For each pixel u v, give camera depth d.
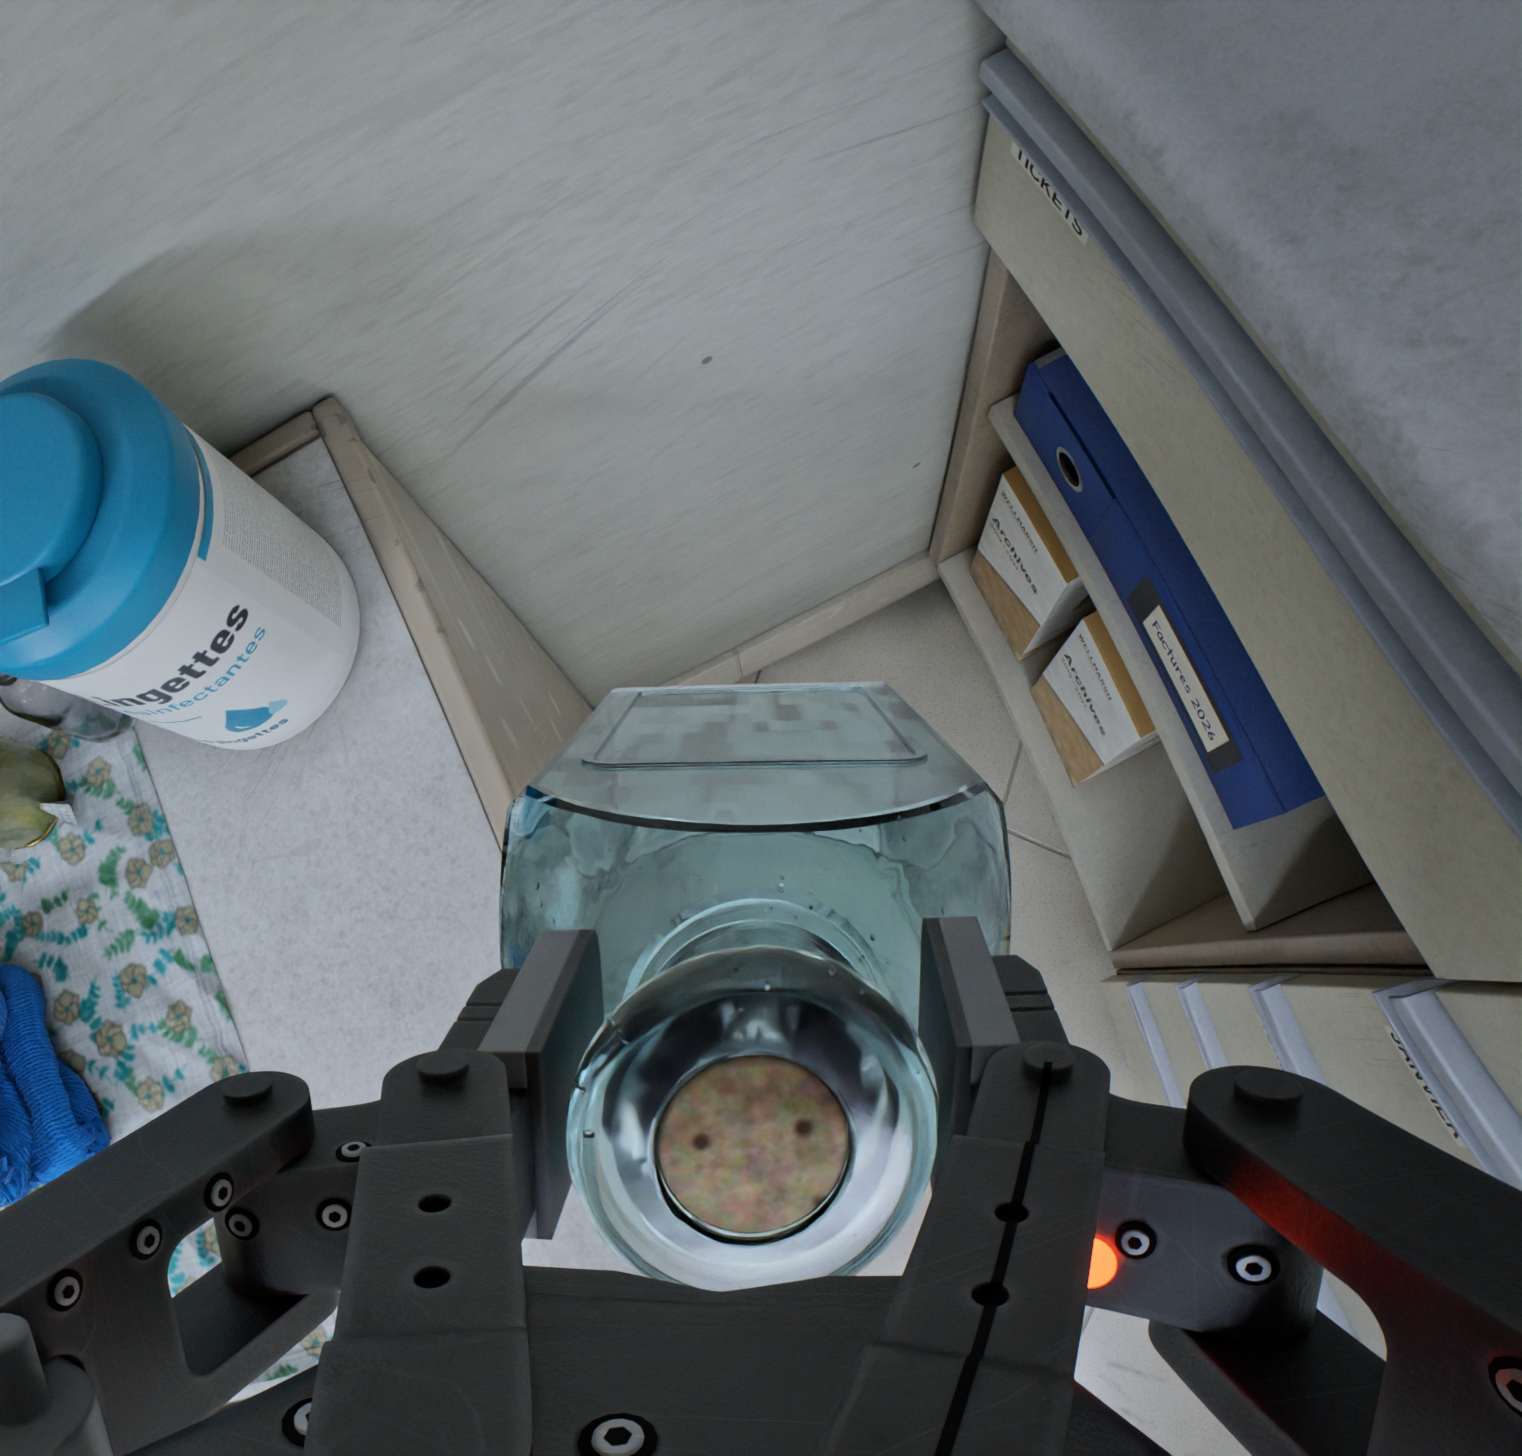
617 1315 0.074
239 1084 0.116
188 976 0.533
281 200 0.407
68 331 0.441
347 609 0.494
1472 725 0.296
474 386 0.561
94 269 0.414
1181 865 0.843
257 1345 0.110
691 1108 0.116
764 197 0.465
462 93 0.374
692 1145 0.117
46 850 0.578
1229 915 0.689
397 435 0.584
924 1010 0.123
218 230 0.413
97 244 0.402
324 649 0.481
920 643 1.092
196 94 0.347
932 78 0.401
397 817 0.494
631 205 0.455
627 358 0.572
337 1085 0.494
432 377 0.544
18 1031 0.544
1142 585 0.586
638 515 0.757
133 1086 0.541
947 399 0.714
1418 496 0.271
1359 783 0.374
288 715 0.495
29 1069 0.535
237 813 0.531
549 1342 0.074
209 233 0.413
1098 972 0.964
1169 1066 0.741
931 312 0.595
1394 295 0.268
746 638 1.091
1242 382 0.333
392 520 0.506
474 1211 0.081
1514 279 0.256
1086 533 0.642
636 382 0.597
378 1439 0.057
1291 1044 0.501
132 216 0.394
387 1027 0.486
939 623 1.083
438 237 0.449
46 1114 0.524
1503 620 0.263
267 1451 0.069
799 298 0.553
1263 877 0.570
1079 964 0.975
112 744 0.566
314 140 0.381
